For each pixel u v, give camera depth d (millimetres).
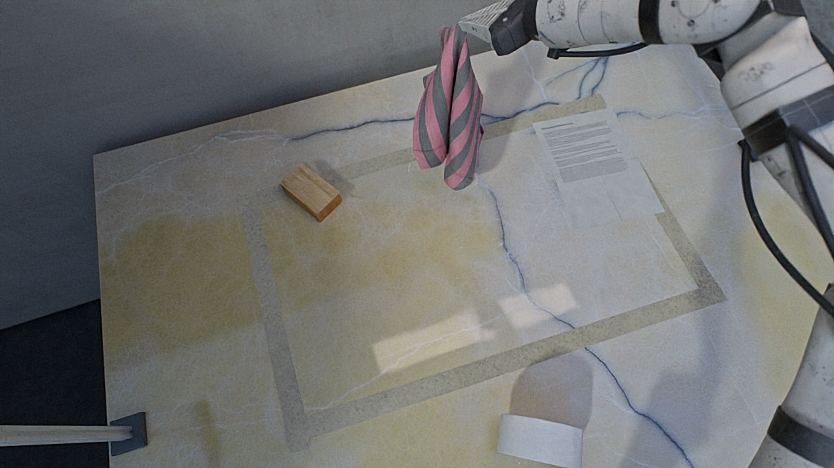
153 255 979
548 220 1002
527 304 926
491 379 868
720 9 359
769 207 1009
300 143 1092
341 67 1159
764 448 433
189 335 909
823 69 354
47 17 818
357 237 991
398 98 1143
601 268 956
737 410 841
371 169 1060
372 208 1019
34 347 1744
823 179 355
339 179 1050
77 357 1727
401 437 829
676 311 917
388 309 925
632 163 1058
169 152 1086
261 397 860
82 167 1164
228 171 1062
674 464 807
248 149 1086
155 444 829
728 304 922
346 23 1046
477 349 891
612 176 1044
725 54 424
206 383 871
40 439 620
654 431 828
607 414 841
